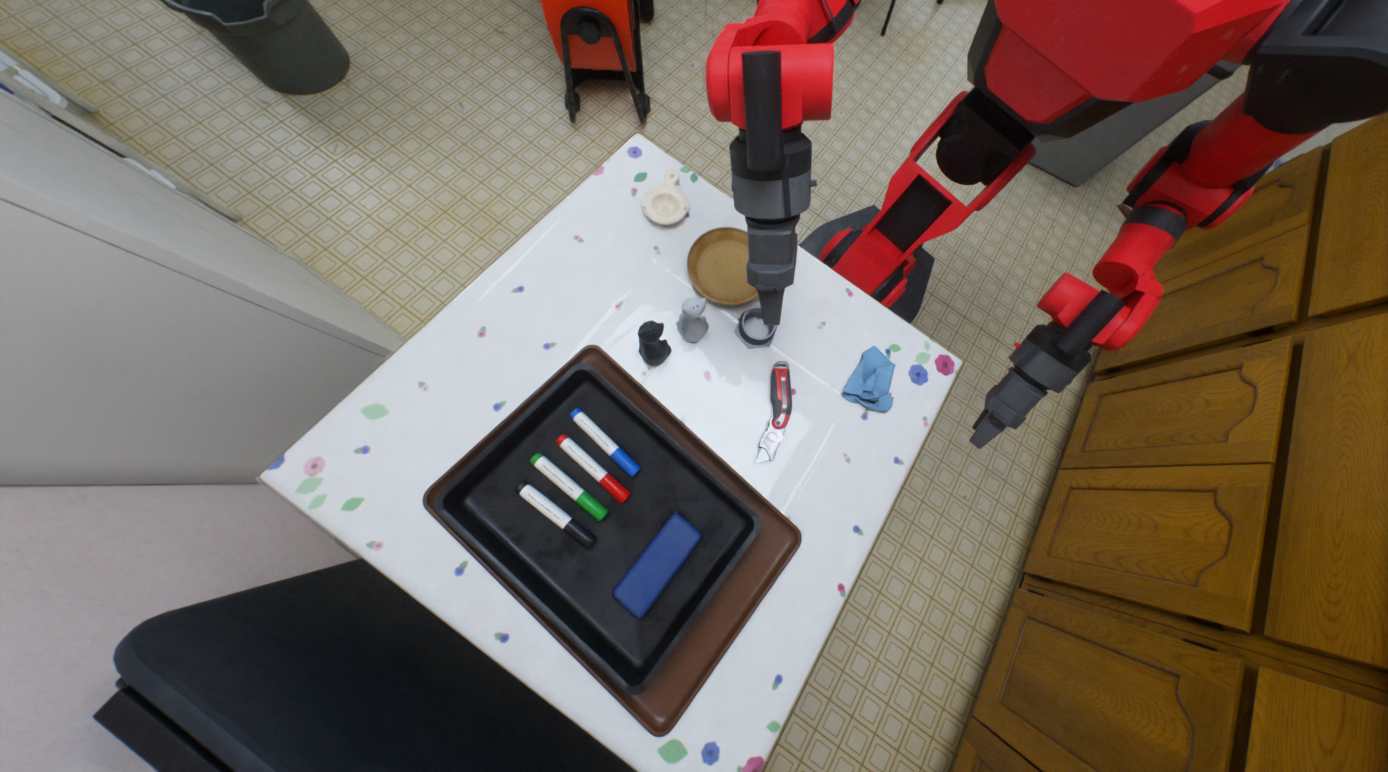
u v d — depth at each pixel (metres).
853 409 0.736
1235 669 0.783
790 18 0.472
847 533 0.672
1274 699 0.720
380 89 1.574
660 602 0.591
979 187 1.941
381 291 1.359
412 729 0.523
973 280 1.776
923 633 1.328
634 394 0.674
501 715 0.631
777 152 0.410
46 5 1.454
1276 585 0.805
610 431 0.647
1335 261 1.076
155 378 0.625
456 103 1.611
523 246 0.723
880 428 0.734
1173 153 0.647
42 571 0.501
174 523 0.675
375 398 0.616
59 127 0.784
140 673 0.405
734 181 0.472
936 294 1.722
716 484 0.612
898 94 2.034
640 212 0.781
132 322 0.566
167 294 0.580
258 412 0.794
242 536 0.742
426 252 1.421
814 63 0.396
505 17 1.772
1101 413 1.453
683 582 0.603
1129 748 0.852
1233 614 0.833
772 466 0.683
